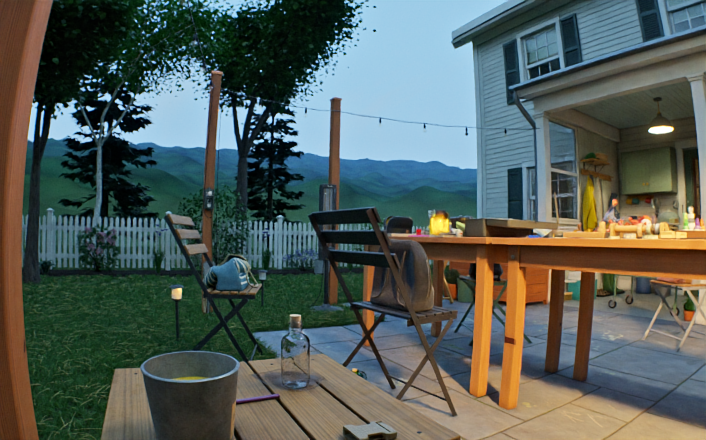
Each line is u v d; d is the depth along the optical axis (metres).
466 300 4.580
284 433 0.400
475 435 1.374
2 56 0.443
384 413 0.459
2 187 0.456
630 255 1.158
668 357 2.081
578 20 5.962
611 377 1.863
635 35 5.057
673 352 2.166
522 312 1.601
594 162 4.989
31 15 0.459
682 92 3.715
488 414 1.554
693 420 1.238
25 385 0.508
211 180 3.512
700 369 1.789
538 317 3.601
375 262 1.459
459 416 1.551
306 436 0.396
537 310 3.976
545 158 4.515
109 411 0.405
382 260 1.416
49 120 4.829
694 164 4.536
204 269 3.444
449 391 1.839
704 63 2.744
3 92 0.449
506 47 7.459
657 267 1.071
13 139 0.469
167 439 0.324
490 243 1.696
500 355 2.416
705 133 2.819
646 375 1.826
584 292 1.880
